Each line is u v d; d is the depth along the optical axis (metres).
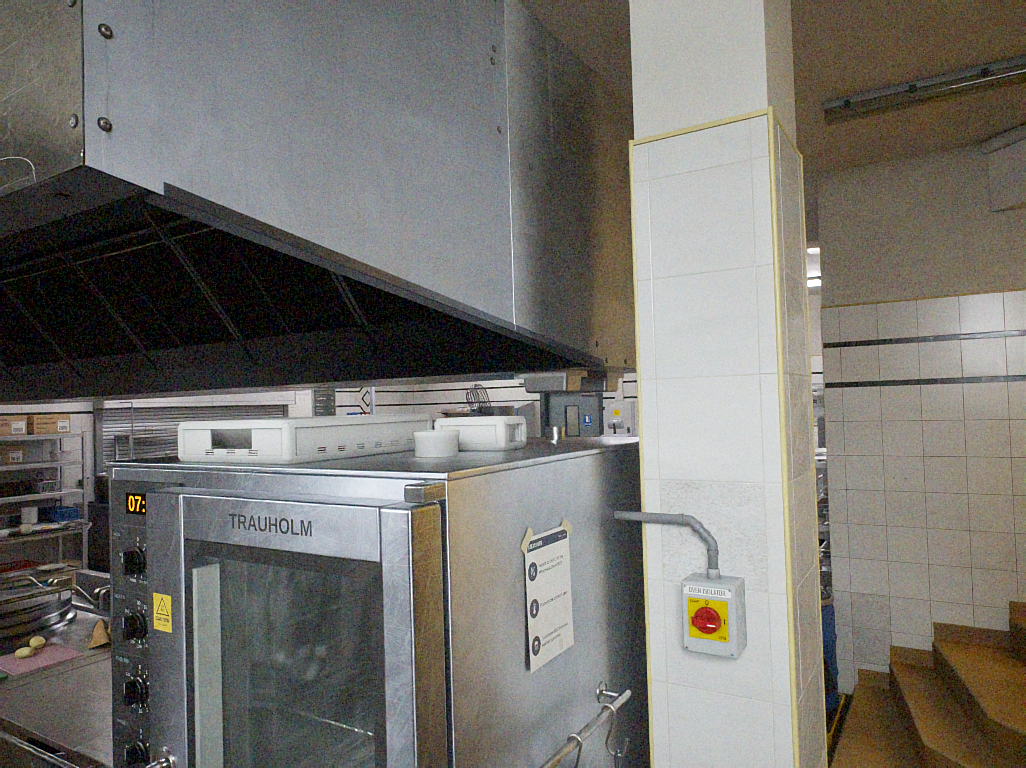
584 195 1.537
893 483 3.989
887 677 3.995
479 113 1.198
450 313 1.154
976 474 3.781
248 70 0.799
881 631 4.017
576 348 1.475
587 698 1.274
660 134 1.395
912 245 3.954
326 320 1.860
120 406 8.065
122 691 1.347
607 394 10.798
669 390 1.382
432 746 0.904
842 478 4.129
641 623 1.504
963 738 3.080
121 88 0.673
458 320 1.657
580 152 1.528
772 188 1.279
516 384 11.671
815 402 8.400
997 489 3.731
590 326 1.537
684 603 1.286
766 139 1.288
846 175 4.136
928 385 3.902
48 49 0.680
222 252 1.847
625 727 1.411
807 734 1.338
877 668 4.026
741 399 1.308
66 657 2.764
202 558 1.168
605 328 1.603
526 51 1.343
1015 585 3.687
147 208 1.840
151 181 0.695
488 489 1.029
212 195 0.753
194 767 1.123
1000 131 3.610
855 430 4.095
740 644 1.255
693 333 1.357
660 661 1.388
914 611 3.930
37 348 2.642
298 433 1.176
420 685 0.889
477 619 0.993
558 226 1.425
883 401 4.019
